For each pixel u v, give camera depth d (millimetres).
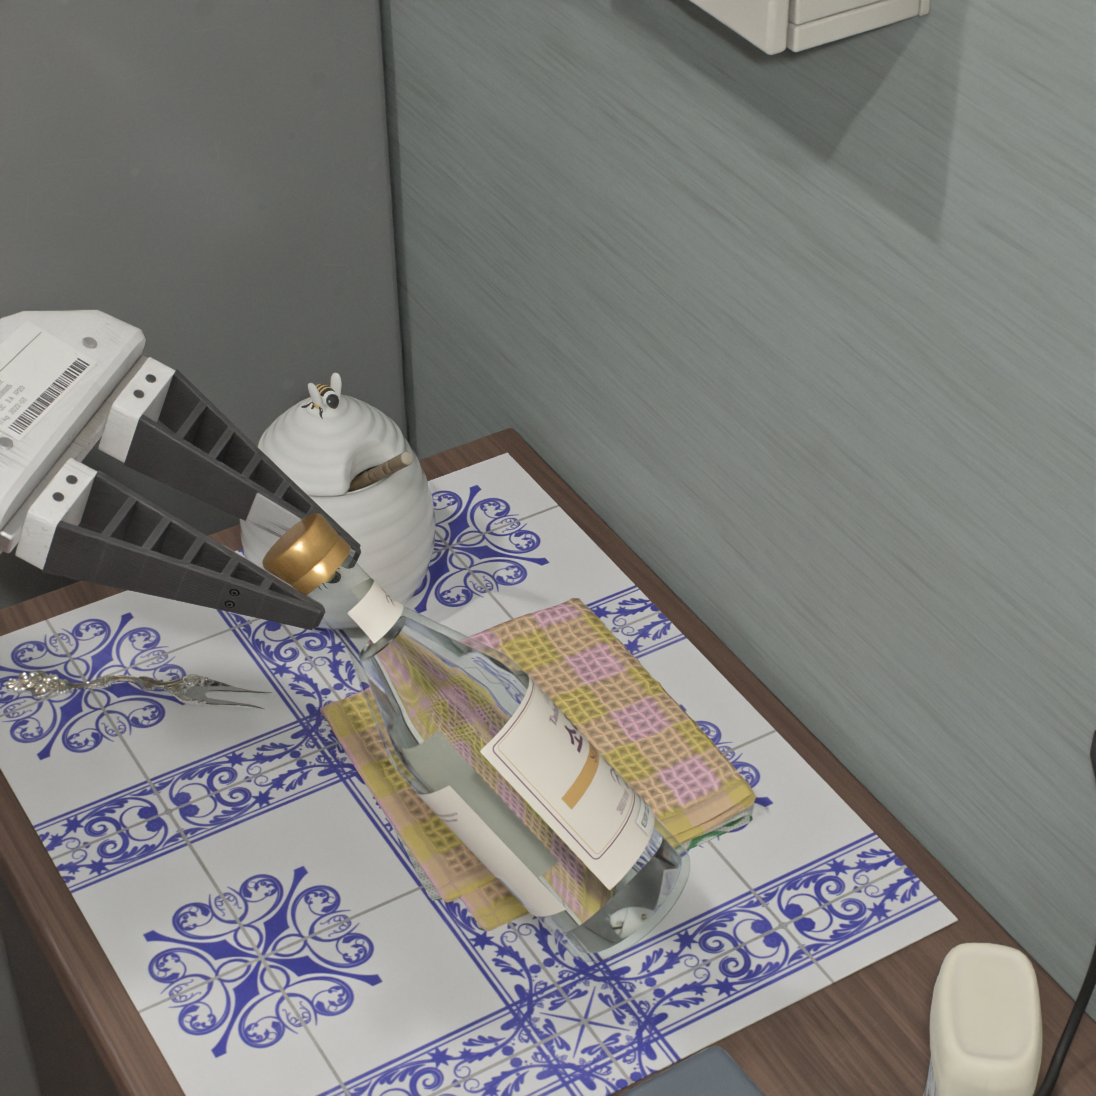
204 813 1187
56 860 1162
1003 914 1128
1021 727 1056
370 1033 1074
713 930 1121
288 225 1459
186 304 1452
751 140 1090
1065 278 915
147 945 1118
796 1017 1080
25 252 1369
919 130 968
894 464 1076
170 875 1154
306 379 1538
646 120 1174
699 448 1245
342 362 1547
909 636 1117
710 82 1105
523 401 1435
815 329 1097
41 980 1365
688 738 1203
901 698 1144
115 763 1217
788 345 1124
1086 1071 1054
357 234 1492
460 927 1124
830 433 1118
